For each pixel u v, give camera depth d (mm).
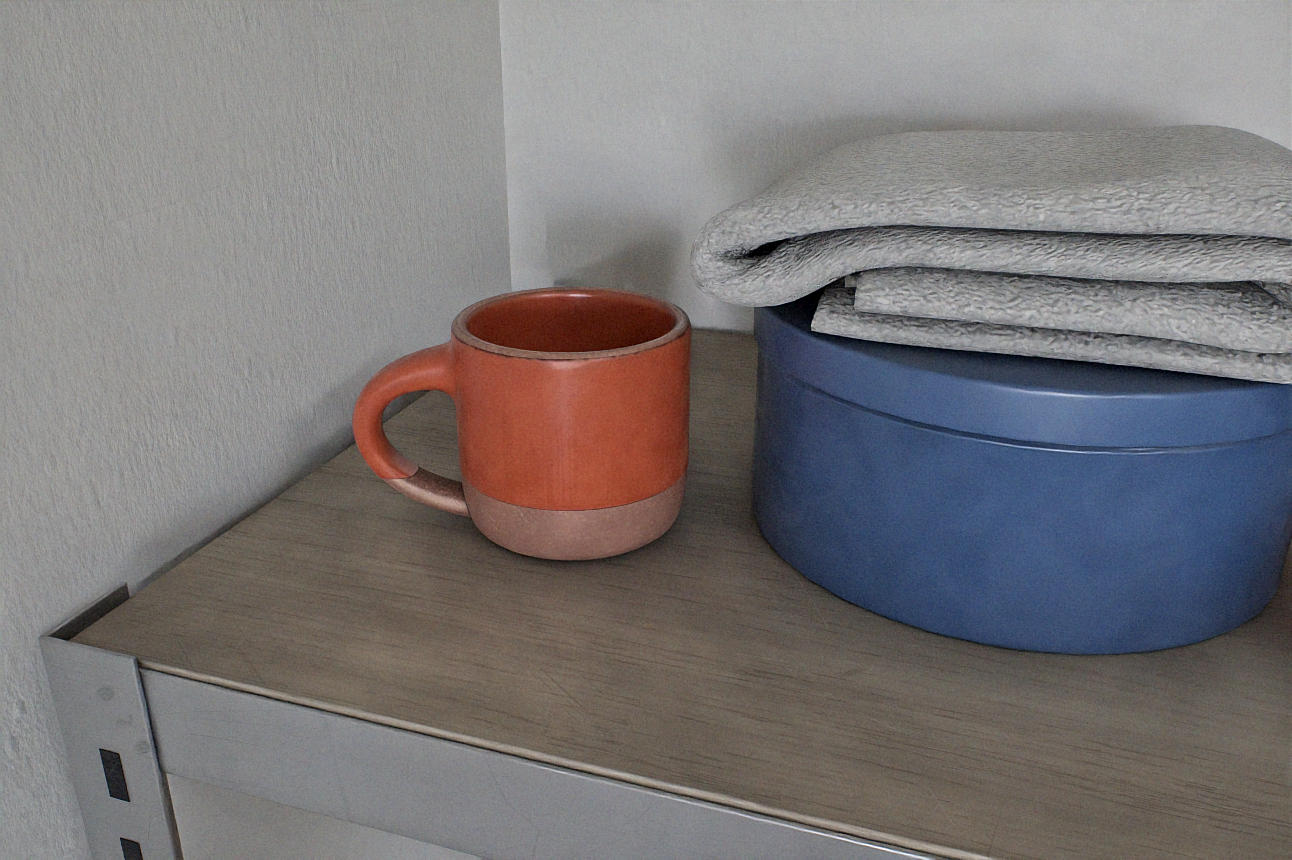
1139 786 300
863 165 378
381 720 327
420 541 425
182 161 420
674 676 346
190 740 356
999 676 346
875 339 354
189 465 445
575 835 316
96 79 376
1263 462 341
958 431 338
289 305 494
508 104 666
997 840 282
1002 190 339
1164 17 540
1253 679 345
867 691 339
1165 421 321
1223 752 313
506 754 315
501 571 405
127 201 396
